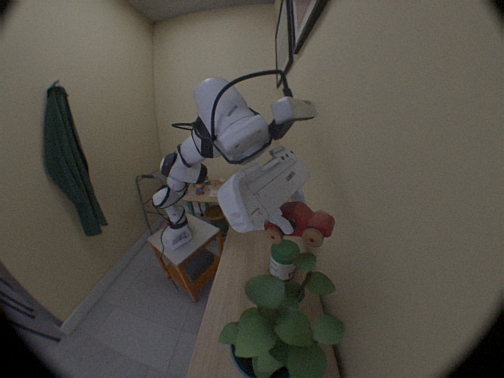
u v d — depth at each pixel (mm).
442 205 87
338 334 83
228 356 189
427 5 66
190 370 154
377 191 188
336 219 316
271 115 1591
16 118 338
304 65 526
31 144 432
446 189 85
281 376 120
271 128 211
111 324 551
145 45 1280
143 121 1450
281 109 157
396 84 139
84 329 446
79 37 586
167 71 1498
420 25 83
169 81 1533
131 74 1181
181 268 732
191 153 496
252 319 115
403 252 125
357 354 133
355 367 122
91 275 703
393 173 158
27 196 401
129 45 1066
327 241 352
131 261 1114
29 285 293
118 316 619
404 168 139
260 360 111
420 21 81
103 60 840
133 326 589
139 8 999
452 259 66
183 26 1329
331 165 357
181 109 1626
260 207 191
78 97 703
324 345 195
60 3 367
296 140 750
